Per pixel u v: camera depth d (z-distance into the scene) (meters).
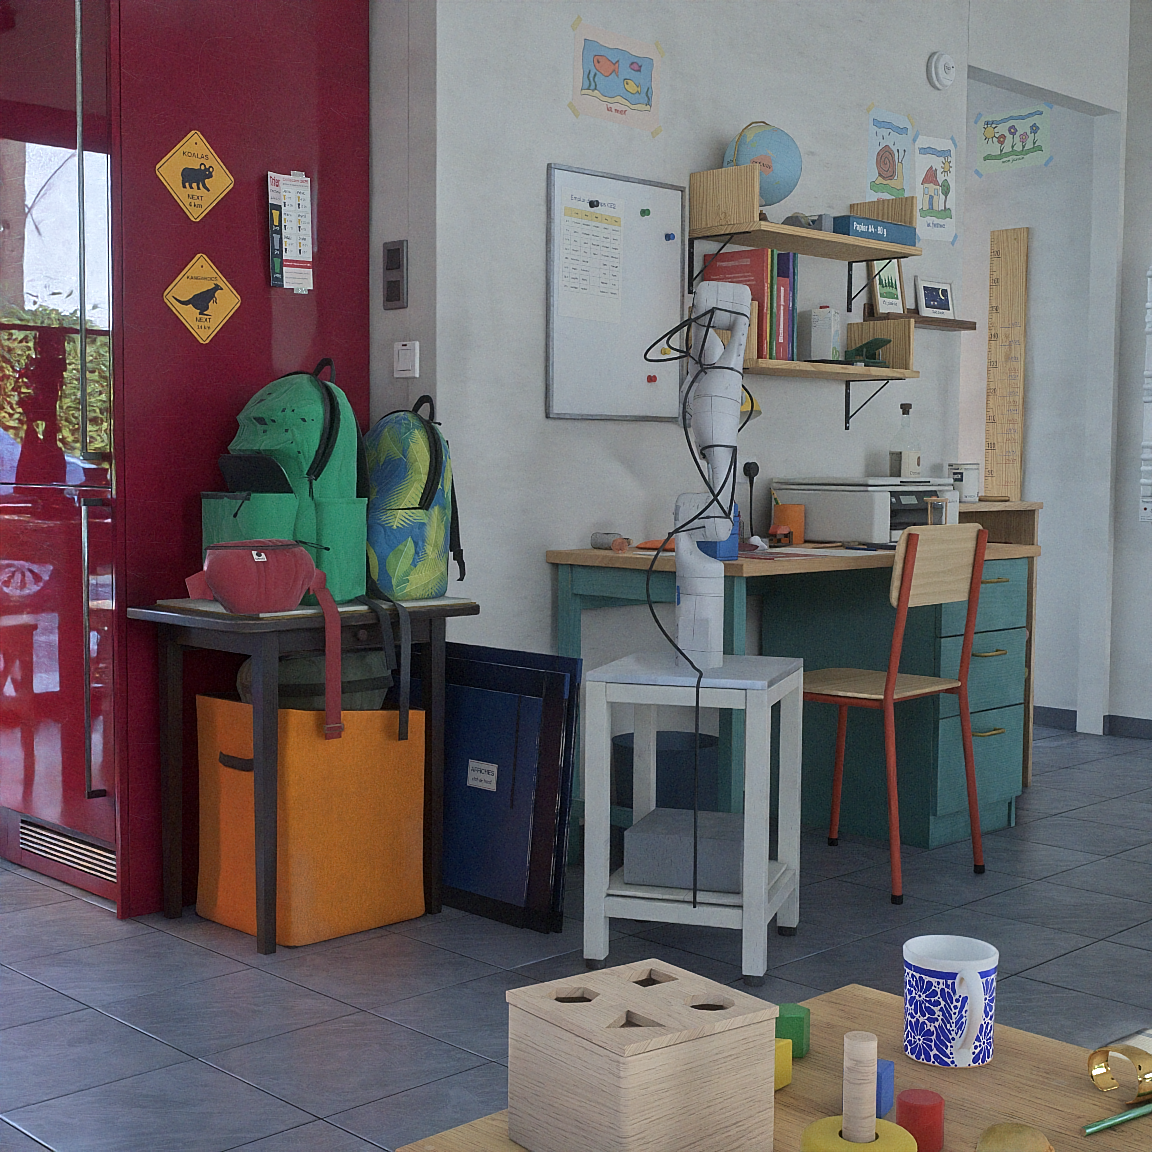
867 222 4.331
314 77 3.635
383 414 3.776
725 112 4.259
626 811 3.771
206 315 3.474
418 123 3.643
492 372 3.752
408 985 3.017
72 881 3.674
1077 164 5.863
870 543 4.074
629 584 3.733
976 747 4.189
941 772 4.082
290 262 3.616
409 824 3.425
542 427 3.870
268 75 3.552
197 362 3.470
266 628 3.113
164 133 3.386
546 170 3.833
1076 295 5.888
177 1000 2.922
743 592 3.525
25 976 3.055
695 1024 1.229
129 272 3.349
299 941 3.238
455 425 3.684
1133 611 5.788
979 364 6.178
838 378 4.582
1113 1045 1.418
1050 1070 1.466
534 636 3.890
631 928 3.393
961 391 6.238
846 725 4.260
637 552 3.772
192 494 3.479
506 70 3.731
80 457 3.366
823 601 4.295
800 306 4.520
